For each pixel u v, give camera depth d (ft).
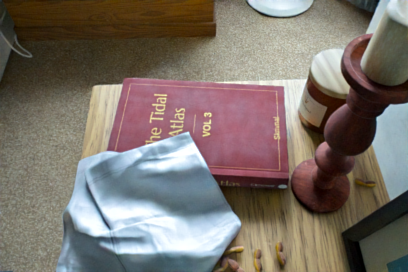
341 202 1.580
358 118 1.173
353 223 1.561
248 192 1.637
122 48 5.690
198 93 1.794
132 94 1.791
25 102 5.138
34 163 4.629
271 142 1.646
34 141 4.801
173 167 1.567
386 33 0.901
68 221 1.557
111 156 1.594
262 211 1.590
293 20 6.024
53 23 5.547
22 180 4.505
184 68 5.471
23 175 4.541
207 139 1.655
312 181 1.594
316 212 1.587
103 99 1.913
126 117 1.719
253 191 1.639
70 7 5.327
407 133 1.638
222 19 6.038
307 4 6.125
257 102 1.765
